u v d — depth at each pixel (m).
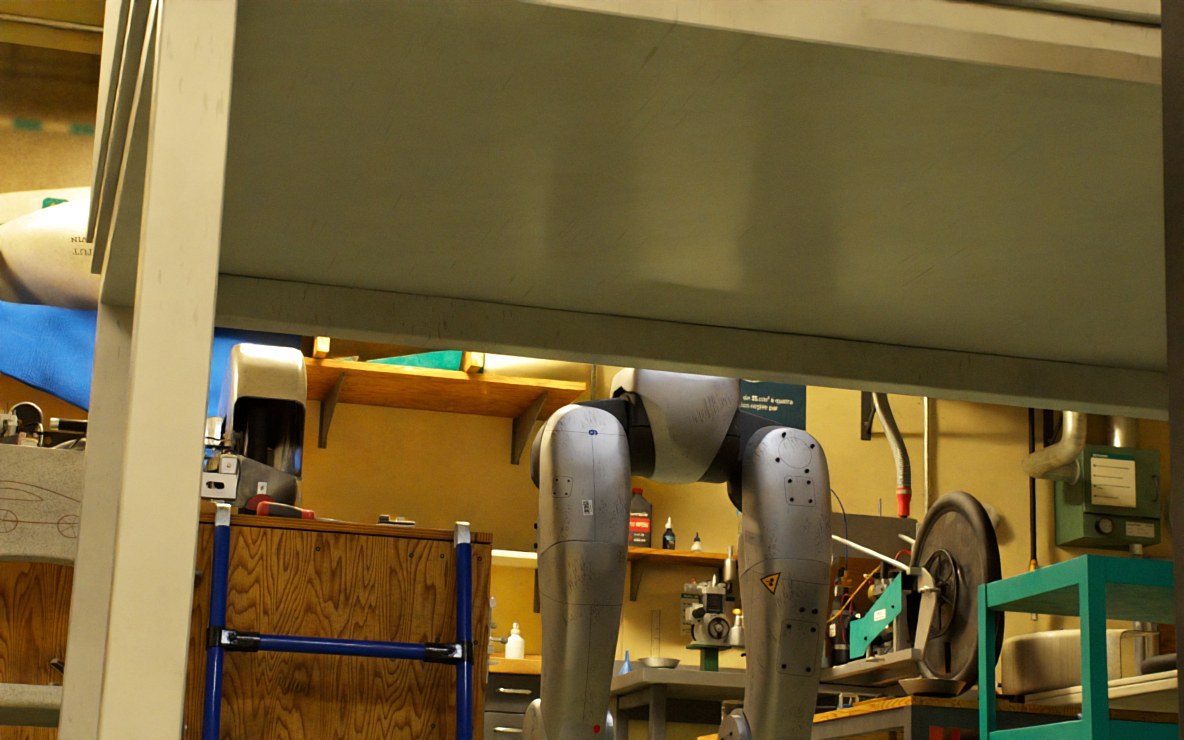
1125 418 8.012
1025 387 2.191
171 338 1.167
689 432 2.348
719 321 2.104
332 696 3.705
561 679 2.232
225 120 1.200
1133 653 7.958
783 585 2.301
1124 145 1.585
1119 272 1.896
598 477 2.275
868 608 5.792
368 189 1.745
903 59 1.329
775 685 2.293
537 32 1.413
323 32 1.428
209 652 3.561
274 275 2.004
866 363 2.152
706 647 7.156
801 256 1.882
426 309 2.046
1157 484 7.833
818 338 2.145
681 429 2.345
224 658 3.675
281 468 5.023
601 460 2.285
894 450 5.931
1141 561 4.045
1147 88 1.364
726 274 1.944
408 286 2.023
